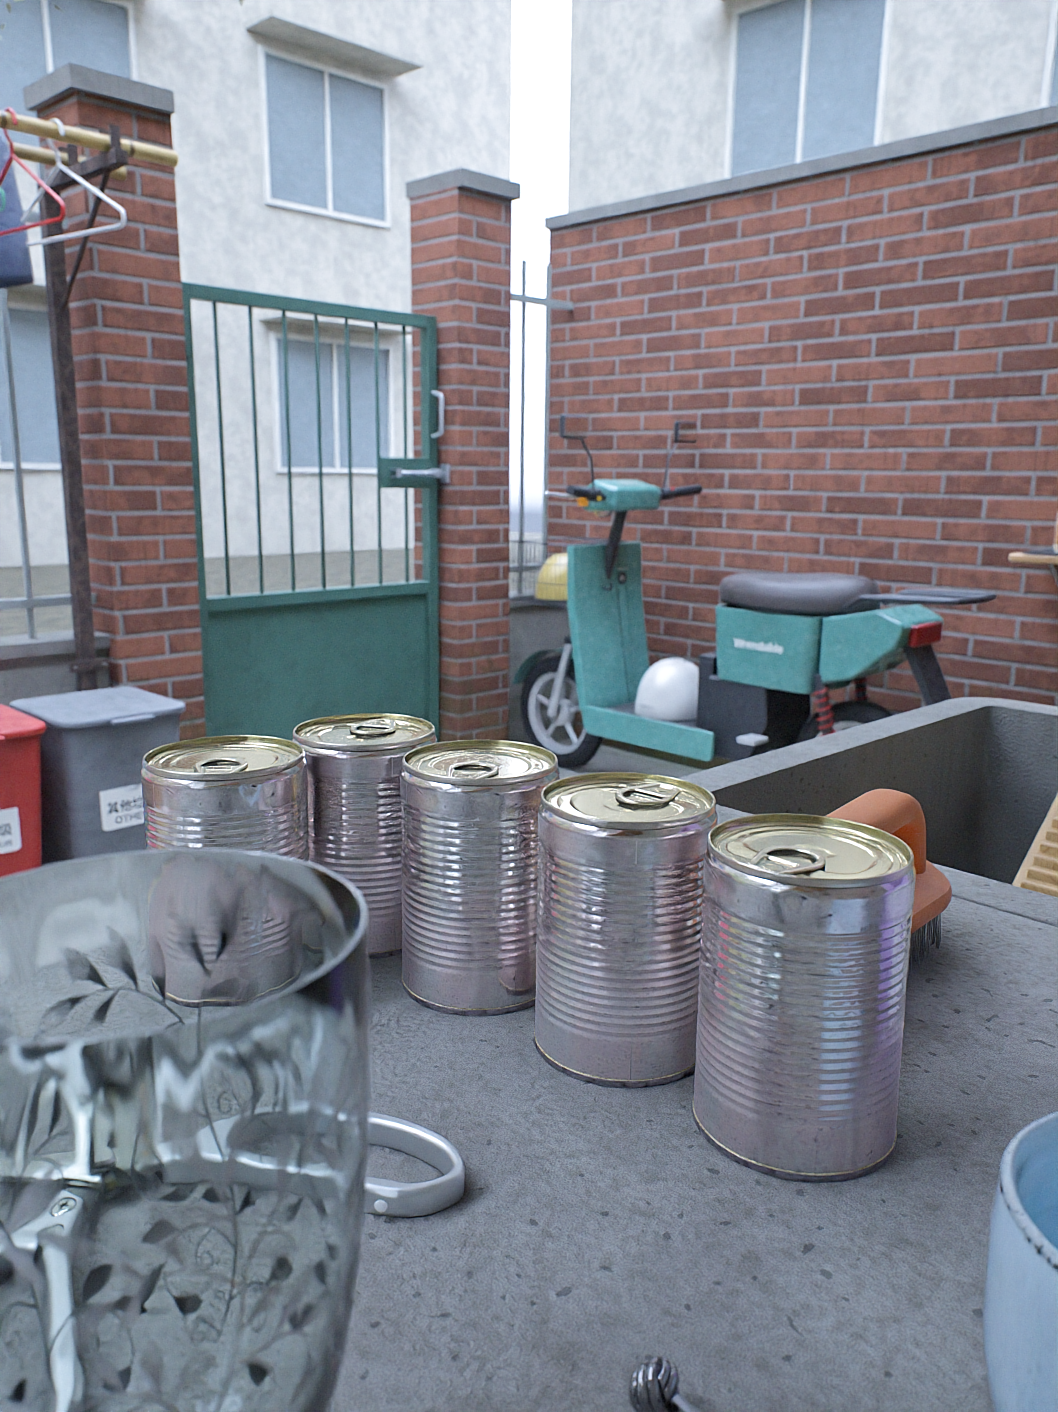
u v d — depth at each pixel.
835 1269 0.350
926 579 3.270
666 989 0.443
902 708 3.378
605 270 3.974
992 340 3.051
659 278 3.811
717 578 3.800
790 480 3.549
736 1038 0.394
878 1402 0.302
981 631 3.175
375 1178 0.373
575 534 4.245
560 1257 0.352
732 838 0.421
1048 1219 0.322
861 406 3.345
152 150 2.531
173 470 3.013
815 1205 0.379
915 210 3.157
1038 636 3.065
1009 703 1.203
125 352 2.878
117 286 2.840
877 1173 0.397
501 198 3.657
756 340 3.572
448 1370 0.309
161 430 2.974
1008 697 3.145
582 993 0.445
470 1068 0.460
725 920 0.392
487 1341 0.319
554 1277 0.344
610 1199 0.380
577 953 0.443
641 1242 0.360
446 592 3.827
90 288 2.803
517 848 0.493
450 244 3.582
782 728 3.257
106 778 2.637
